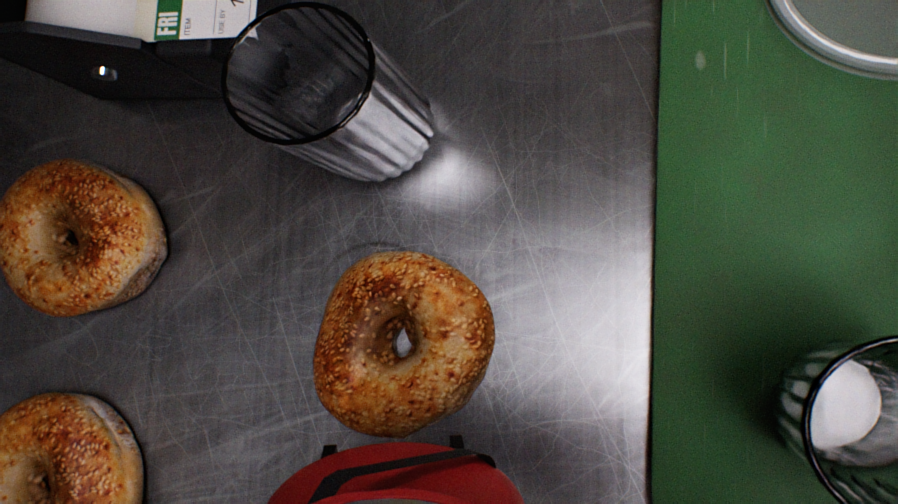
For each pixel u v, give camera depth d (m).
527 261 0.387
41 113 0.475
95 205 0.420
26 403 0.416
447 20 0.418
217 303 0.427
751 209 0.354
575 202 0.386
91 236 0.414
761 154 0.357
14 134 0.477
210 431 0.416
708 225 0.358
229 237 0.431
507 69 0.405
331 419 0.400
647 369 0.365
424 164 0.409
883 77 0.349
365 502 0.174
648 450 0.360
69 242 0.439
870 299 0.337
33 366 0.449
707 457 0.343
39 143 0.472
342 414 0.369
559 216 0.387
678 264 0.358
